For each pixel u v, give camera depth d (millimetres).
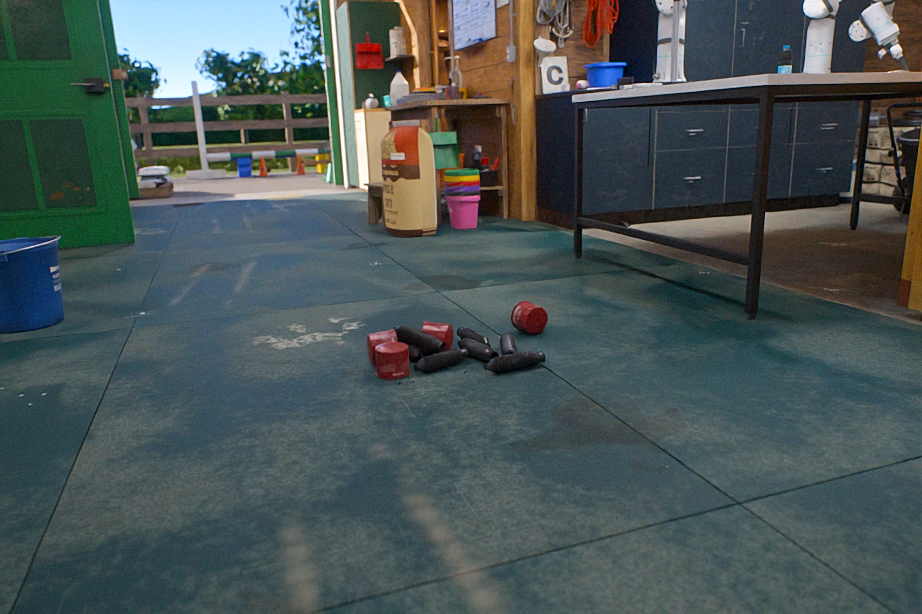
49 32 4071
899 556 1083
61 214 4311
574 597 1016
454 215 4655
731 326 2295
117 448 1556
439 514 1245
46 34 4068
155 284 3268
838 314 2388
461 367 1998
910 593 999
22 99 4105
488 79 5223
